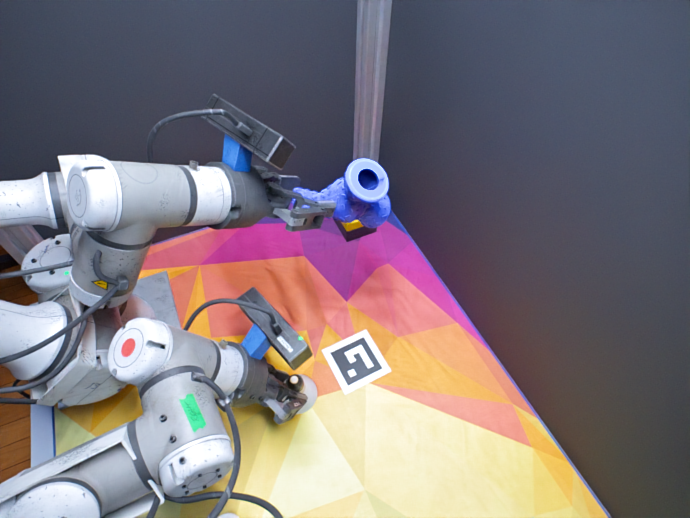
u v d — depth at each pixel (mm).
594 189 438
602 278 466
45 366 480
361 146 862
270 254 856
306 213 510
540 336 597
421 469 619
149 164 417
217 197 454
